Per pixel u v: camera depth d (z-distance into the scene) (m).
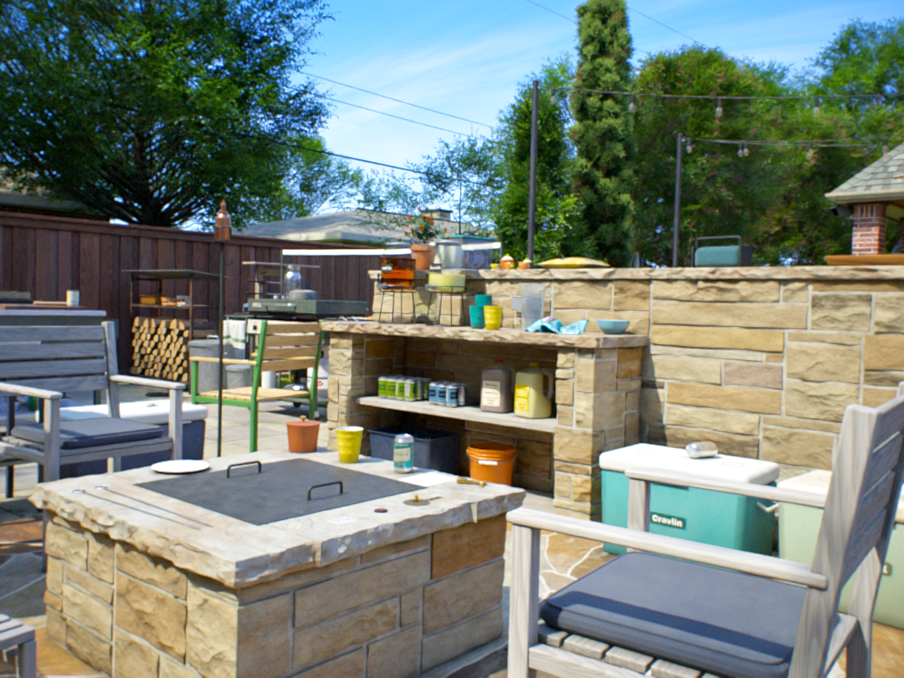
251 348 7.395
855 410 1.150
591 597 1.550
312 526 2.076
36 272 8.907
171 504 2.262
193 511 2.194
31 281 8.887
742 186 18.683
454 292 4.492
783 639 1.388
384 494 2.425
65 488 2.421
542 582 3.086
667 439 3.884
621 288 4.046
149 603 2.086
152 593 2.077
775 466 3.330
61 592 2.413
